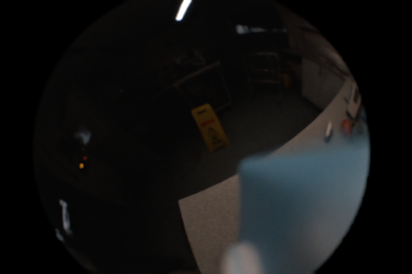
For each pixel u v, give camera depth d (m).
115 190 1.435
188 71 1.234
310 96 0.879
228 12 0.857
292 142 0.219
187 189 1.290
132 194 1.578
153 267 0.450
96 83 1.585
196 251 0.177
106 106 1.958
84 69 0.665
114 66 2.076
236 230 0.179
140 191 1.568
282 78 1.305
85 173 0.930
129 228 1.278
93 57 0.626
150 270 0.370
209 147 1.383
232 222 0.194
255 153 1.148
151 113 2.782
